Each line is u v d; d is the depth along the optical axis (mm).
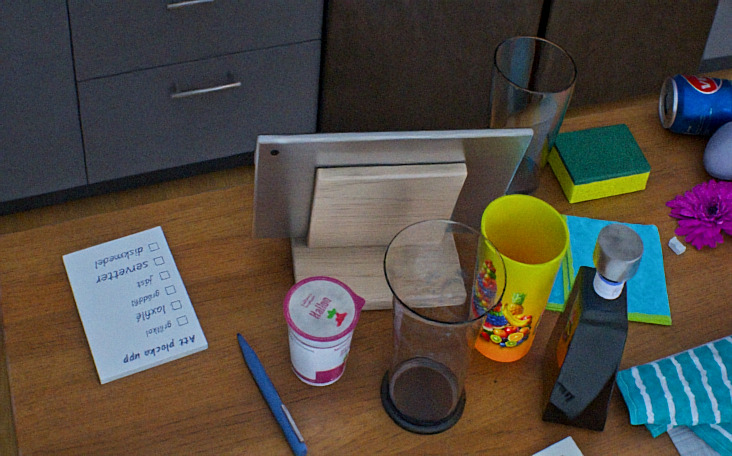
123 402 886
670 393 911
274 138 858
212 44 2309
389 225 988
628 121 1214
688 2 2742
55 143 2315
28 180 2350
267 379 905
